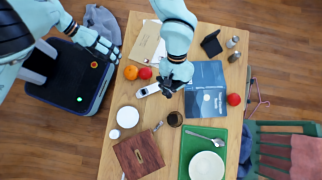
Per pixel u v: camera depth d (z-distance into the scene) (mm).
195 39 952
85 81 1362
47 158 1499
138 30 942
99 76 1374
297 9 1875
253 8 1840
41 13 373
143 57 914
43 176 1474
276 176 1034
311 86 1745
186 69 573
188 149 858
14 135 1512
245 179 1131
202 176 826
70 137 1540
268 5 1859
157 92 897
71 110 1324
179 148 862
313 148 775
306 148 810
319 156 758
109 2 1755
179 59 542
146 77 848
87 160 1520
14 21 289
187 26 460
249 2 1848
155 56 919
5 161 1479
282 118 1675
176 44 498
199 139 868
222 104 893
